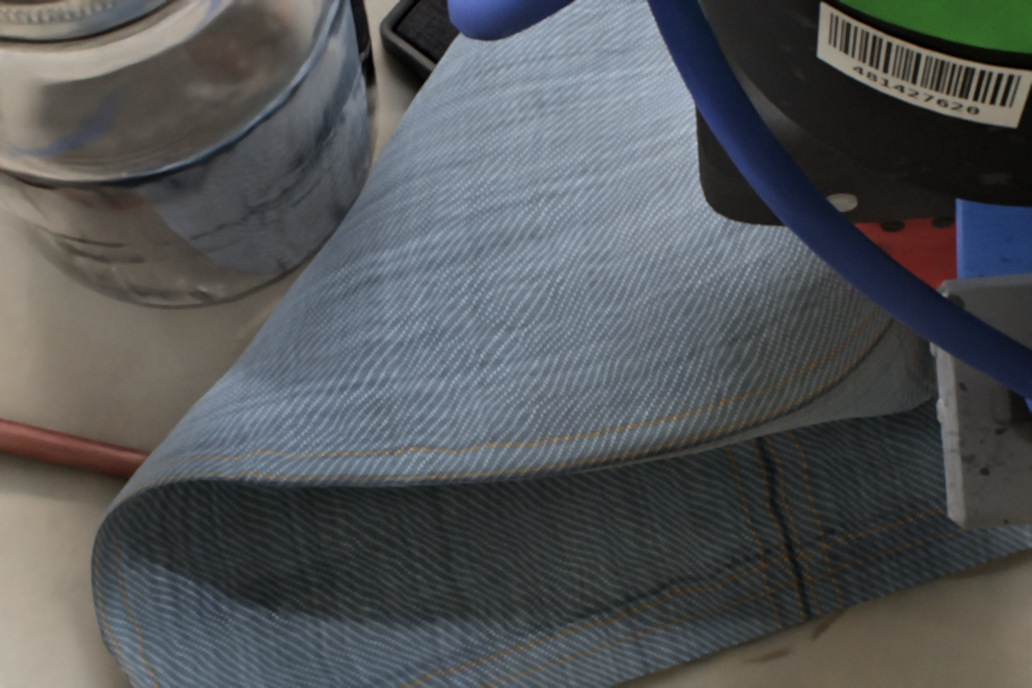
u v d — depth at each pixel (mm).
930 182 265
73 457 483
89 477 489
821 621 483
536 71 468
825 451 482
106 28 337
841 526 481
